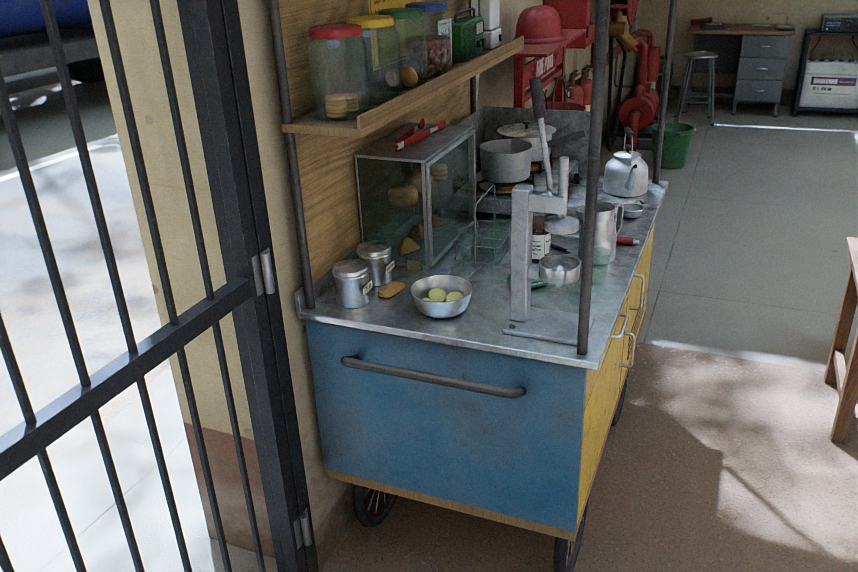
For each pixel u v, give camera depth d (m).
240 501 2.171
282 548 2.086
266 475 1.976
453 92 2.538
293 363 1.873
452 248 2.128
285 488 1.922
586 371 1.604
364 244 1.921
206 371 1.985
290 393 1.873
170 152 1.710
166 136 1.695
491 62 2.275
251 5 1.522
